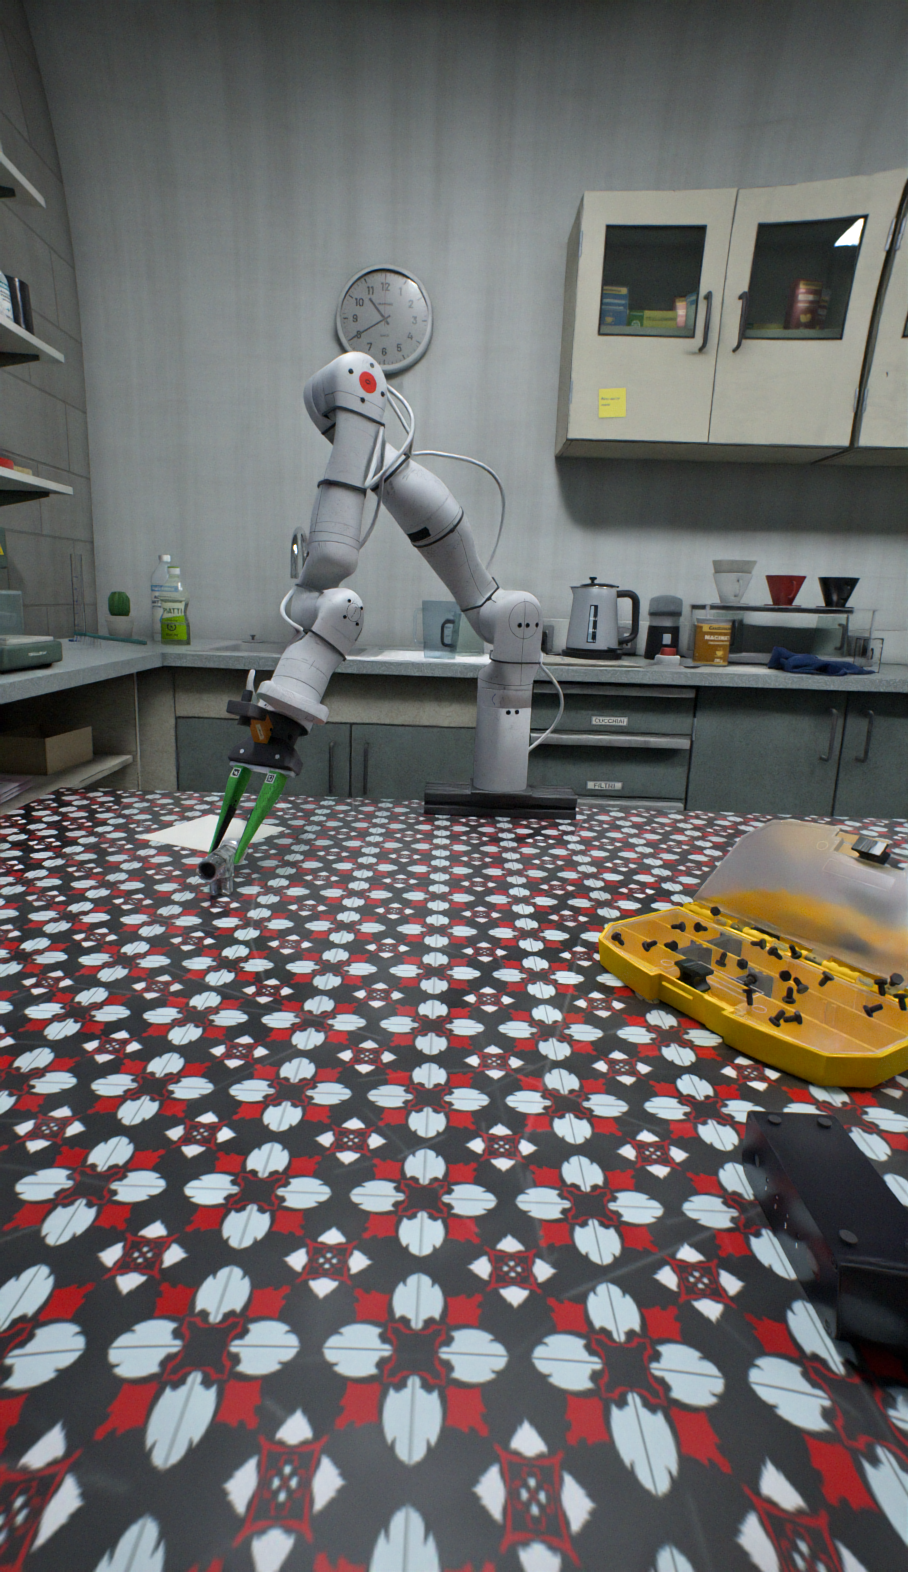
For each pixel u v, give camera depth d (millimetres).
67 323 2480
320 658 1069
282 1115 576
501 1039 683
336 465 1094
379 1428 370
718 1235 481
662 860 1175
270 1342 405
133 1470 360
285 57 2420
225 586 2721
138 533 2691
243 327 2556
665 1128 576
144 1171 517
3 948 822
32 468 2293
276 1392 383
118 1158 528
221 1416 374
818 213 2204
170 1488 354
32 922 887
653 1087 624
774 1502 362
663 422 2311
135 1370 394
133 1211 484
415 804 1440
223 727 2209
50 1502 356
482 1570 333
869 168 2455
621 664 2169
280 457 2634
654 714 2182
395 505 1207
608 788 2224
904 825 1418
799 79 2419
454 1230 477
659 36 2401
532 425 2601
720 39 2403
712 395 2299
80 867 1064
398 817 1352
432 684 2175
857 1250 419
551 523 2662
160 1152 534
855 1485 374
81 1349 404
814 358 2271
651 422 2311
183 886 1008
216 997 738
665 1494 357
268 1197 498
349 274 2520
